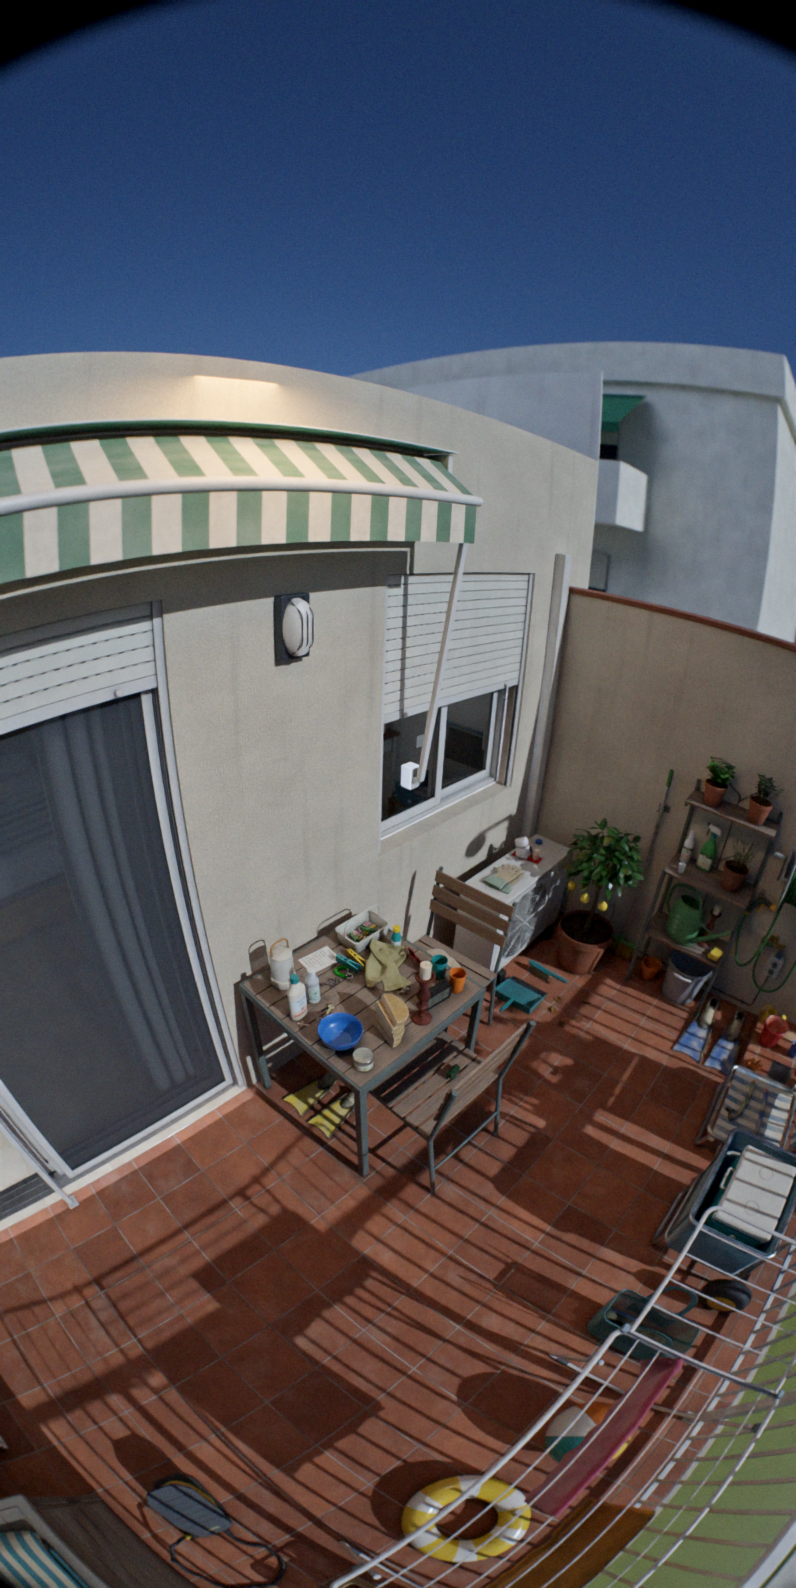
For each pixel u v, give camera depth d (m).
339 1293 1.623
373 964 2.277
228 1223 1.845
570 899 3.694
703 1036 2.814
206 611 1.536
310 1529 0.651
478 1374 1.317
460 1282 1.688
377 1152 2.241
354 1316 1.536
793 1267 1.373
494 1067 1.966
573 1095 2.532
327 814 2.266
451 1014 2.091
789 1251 1.507
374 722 2.273
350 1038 1.955
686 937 2.911
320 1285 1.647
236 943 2.131
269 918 2.224
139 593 1.352
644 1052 2.757
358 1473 0.912
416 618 2.257
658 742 2.912
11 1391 0.841
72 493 0.870
